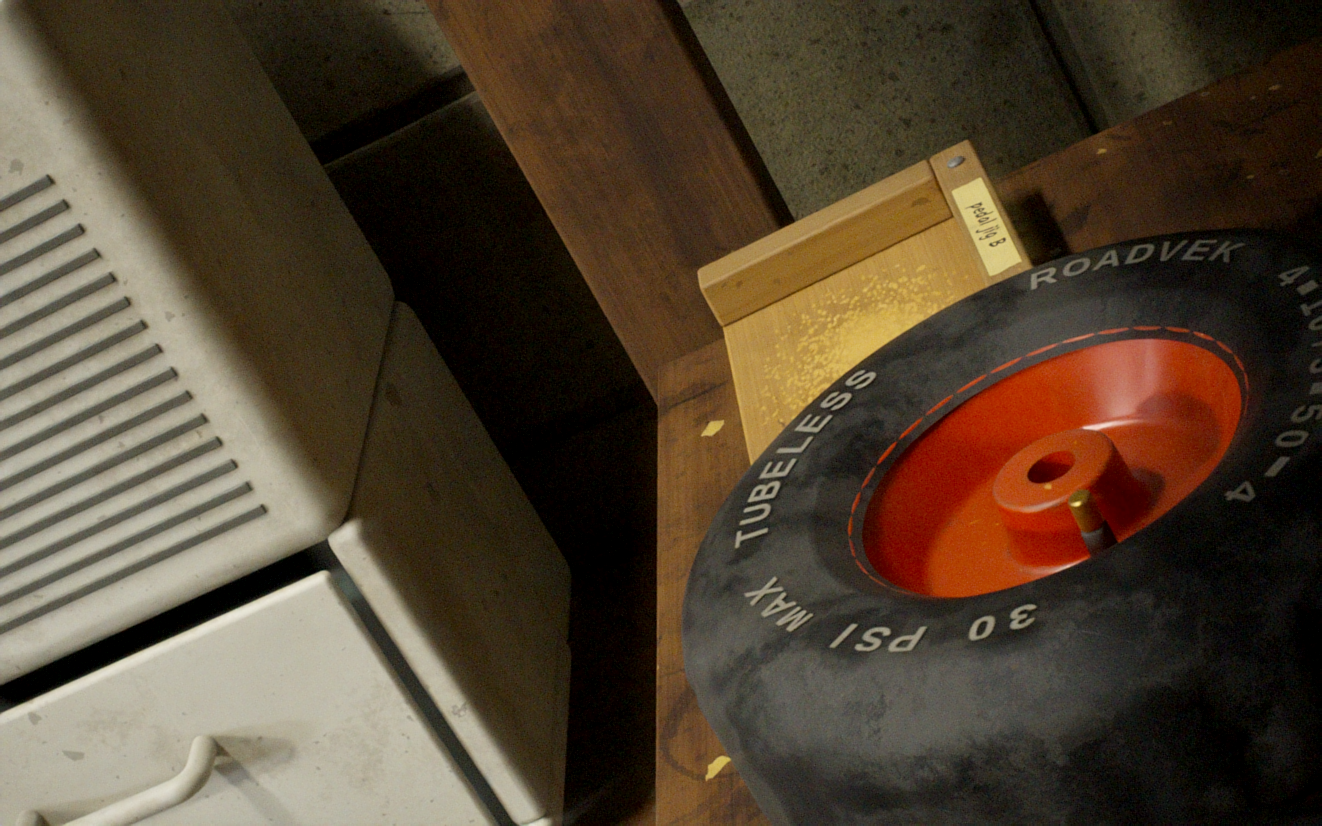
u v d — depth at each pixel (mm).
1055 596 694
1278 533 673
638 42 1072
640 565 1476
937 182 1076
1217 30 1336
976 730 679
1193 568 673
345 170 1380
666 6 1067
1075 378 825
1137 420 815
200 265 1083
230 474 1112
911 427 828
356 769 1183
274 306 1146
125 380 1091
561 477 1468
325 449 1131
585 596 1477
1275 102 1070
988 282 968
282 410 1108
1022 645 682
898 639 712
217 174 1147
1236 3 1329
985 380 832
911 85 1354
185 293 1075
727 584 782
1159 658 664
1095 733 670
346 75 1354
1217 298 786
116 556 1132
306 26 1341
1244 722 672
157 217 1064
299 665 1156
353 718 1169
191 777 1150
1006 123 1363
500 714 1201
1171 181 1056
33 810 1197
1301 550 669
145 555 1132
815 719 715
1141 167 1080
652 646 1395
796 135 1368
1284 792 683
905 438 826
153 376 1088
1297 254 780
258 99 1244
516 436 1461
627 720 1344
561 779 1244
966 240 1008
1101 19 1335
